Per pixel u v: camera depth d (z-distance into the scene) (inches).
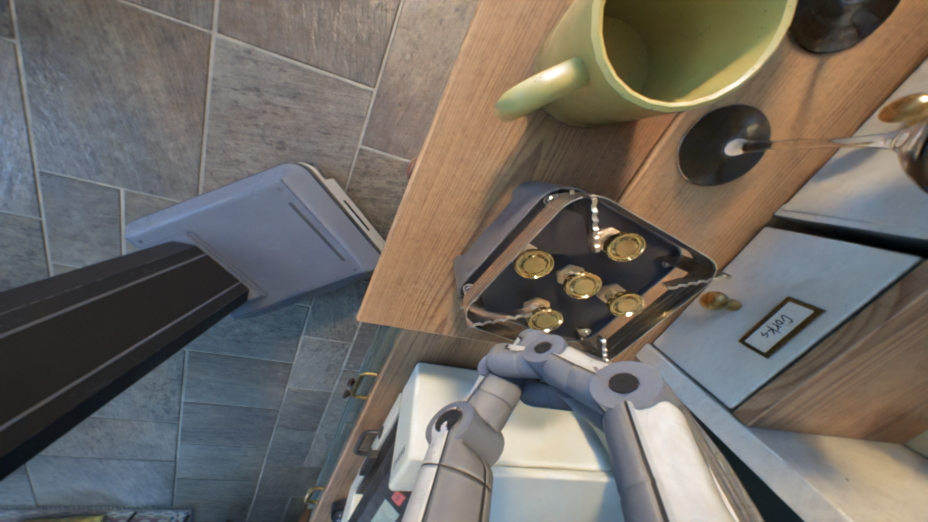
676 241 6.47
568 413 15.99
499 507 12.79
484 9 6.61
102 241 40.32
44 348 18.14
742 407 8.82
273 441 64.43
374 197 41.66
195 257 30.63
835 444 9.14
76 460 60.26
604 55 4.51
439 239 9.18
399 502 12.78
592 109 5.96
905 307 6.80
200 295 28.89
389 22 32.66
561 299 8.22
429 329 10.86
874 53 8.00
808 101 8.42
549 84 4.88
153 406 55.64
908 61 8.21
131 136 34.99
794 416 8.57
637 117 5.78
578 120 7.08
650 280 8.25
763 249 9.93
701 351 10.50
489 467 3.74
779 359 8.49
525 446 13.11
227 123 35.46
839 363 7.52
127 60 31.69
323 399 59.94
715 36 5.61
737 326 9.77
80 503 67.12
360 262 35.65
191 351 50.71
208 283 30.36
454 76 7.17
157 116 34.35
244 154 37.24
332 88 34.97
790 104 8.41
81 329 20.07
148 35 30.93
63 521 66.84
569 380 3.40
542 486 12.32
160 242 31.39
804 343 8.14
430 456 3.63
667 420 2.43
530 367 4.12
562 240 7.31
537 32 6.92
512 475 11.69
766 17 4.77
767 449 7.93
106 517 70.44
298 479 72.33
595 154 8.46
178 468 65.17
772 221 10.29
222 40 31.79
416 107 36.93
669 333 11.87
